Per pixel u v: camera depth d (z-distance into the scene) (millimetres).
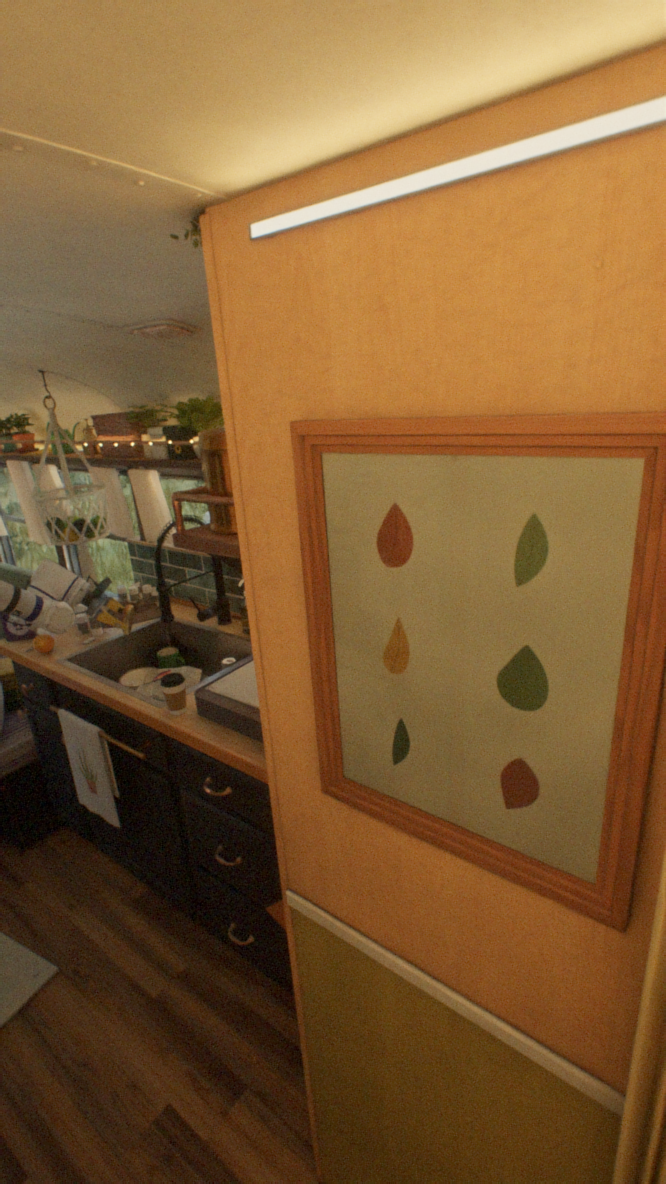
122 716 1786
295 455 710
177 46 390
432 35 392
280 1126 1485
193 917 1921
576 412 522
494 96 472
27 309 1261
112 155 552
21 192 633
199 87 442
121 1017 1774
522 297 520
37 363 1968
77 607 2316
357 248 601
